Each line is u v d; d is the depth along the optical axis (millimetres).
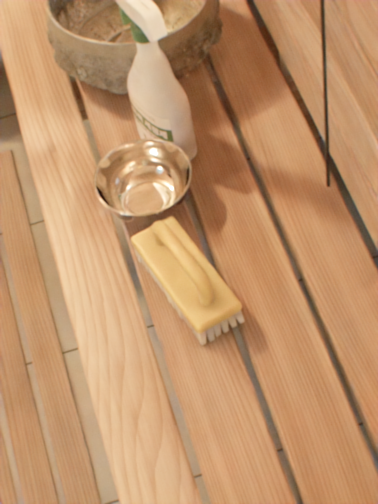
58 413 1802
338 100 1303
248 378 1289
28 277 1965
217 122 1519
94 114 1559
